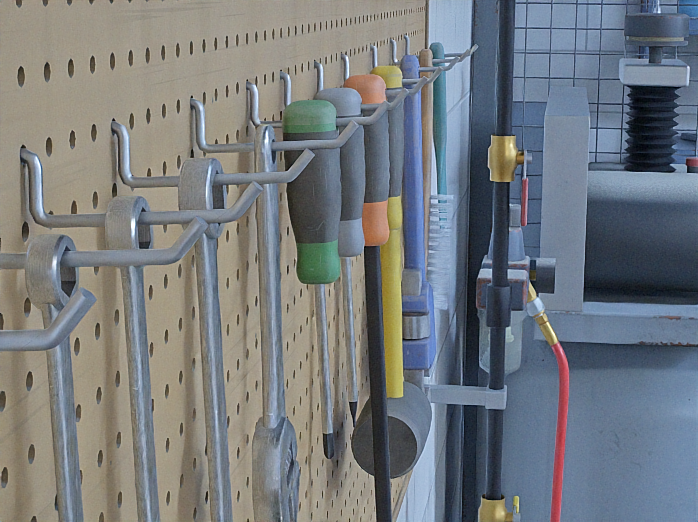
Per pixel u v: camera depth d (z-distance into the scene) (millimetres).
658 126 2831
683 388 2559
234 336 840
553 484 2457
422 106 1513
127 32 616
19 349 323
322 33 1101
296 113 833
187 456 742
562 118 2424
